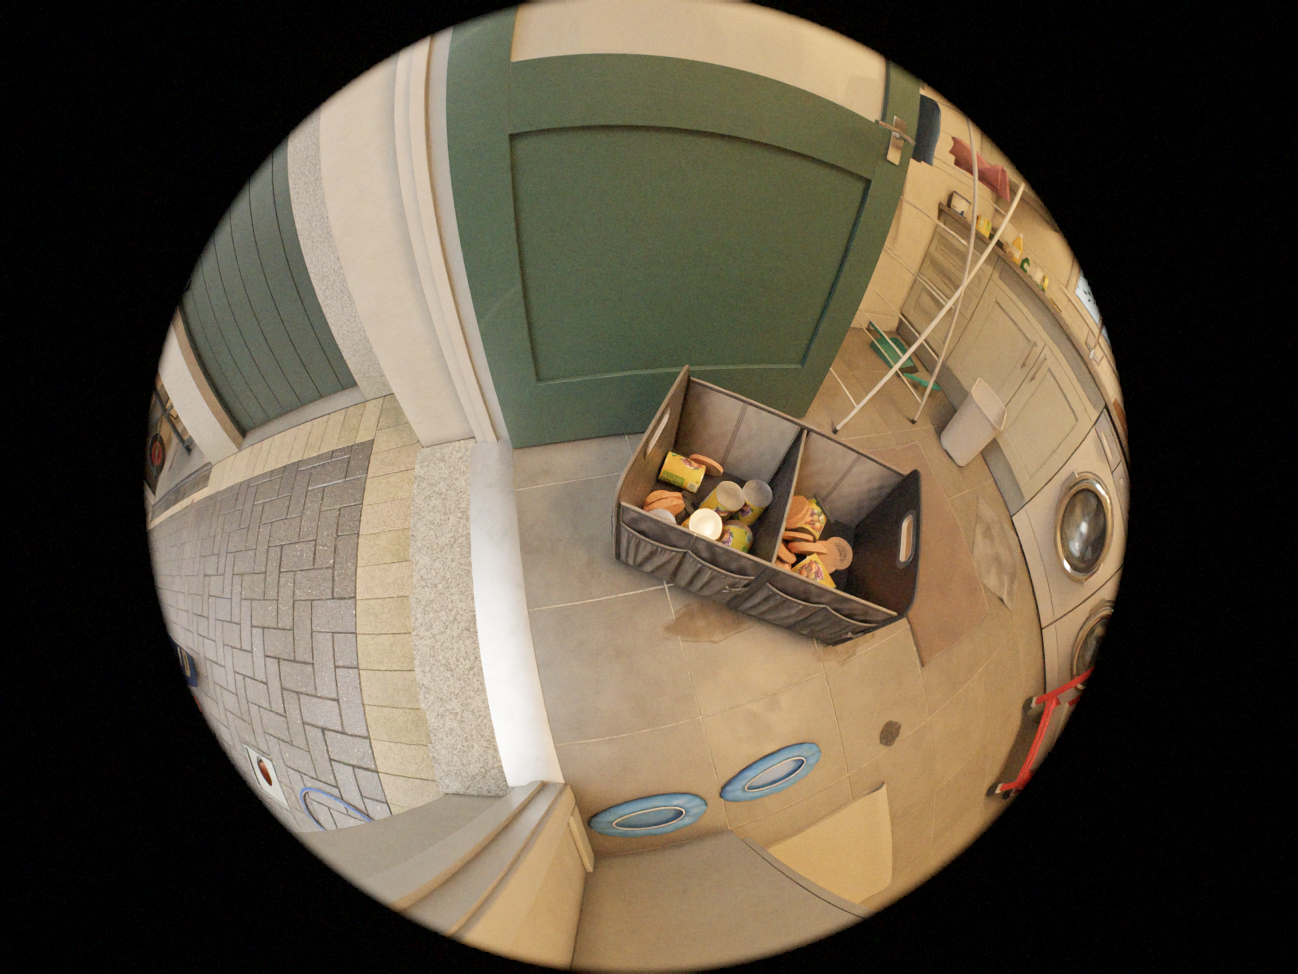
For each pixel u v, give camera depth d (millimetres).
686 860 450
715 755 686
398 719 655
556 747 682
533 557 920
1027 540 932
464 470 1038
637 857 503
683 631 845
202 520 788
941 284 1172
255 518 866
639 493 858
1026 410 872
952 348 1251
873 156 420
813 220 607
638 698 758
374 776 542
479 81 252
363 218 446
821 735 699
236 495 898
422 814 379
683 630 846
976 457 1223
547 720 715
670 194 551
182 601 513
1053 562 738
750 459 978
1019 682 655
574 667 787
